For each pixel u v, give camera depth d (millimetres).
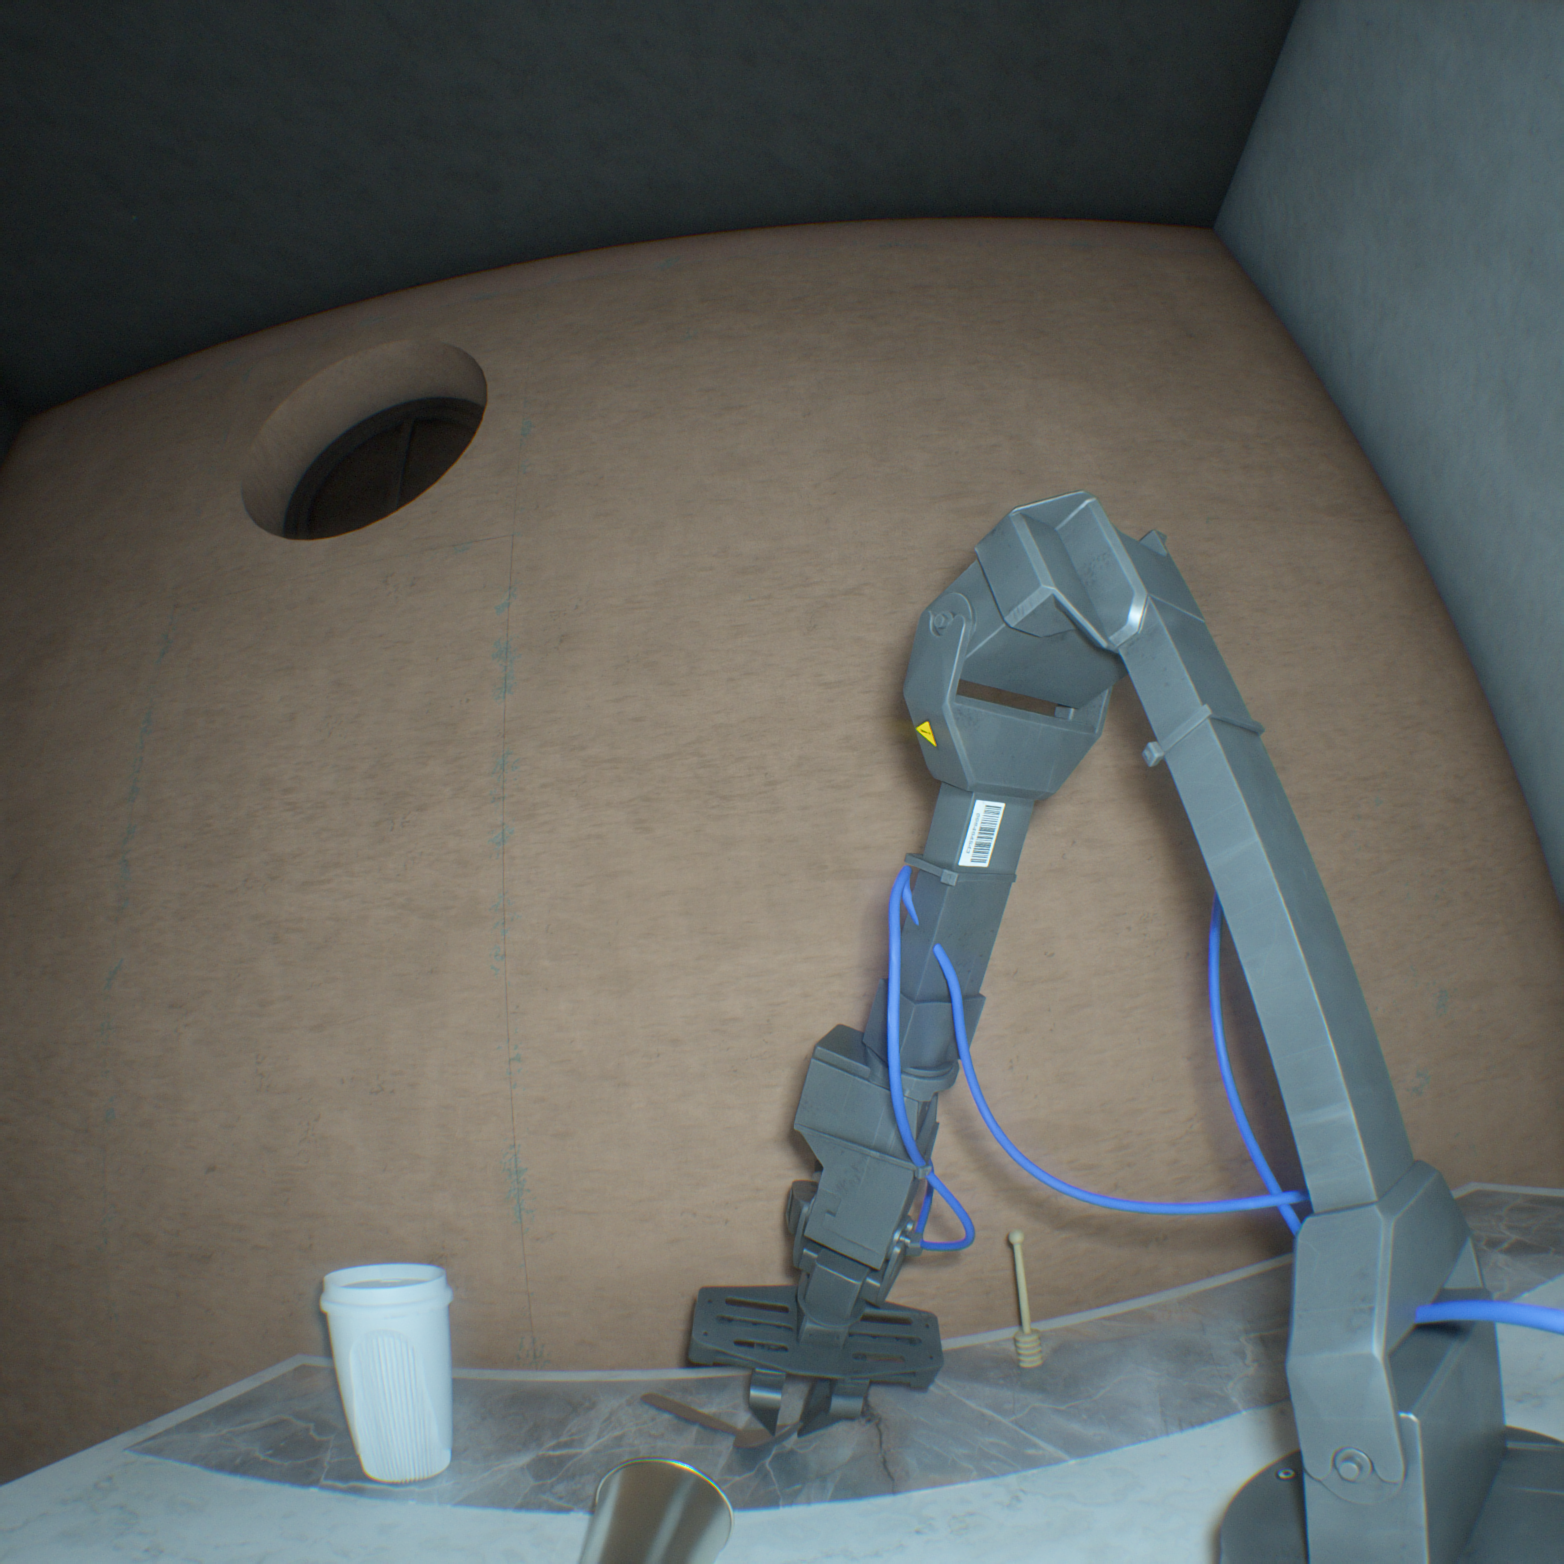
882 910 795
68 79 702
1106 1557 252
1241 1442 316
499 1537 317
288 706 912
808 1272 407
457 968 788
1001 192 1181
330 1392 507
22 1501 262
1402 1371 148
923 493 984
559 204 1132
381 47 819
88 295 1034
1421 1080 690
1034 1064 732
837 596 930
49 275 969
